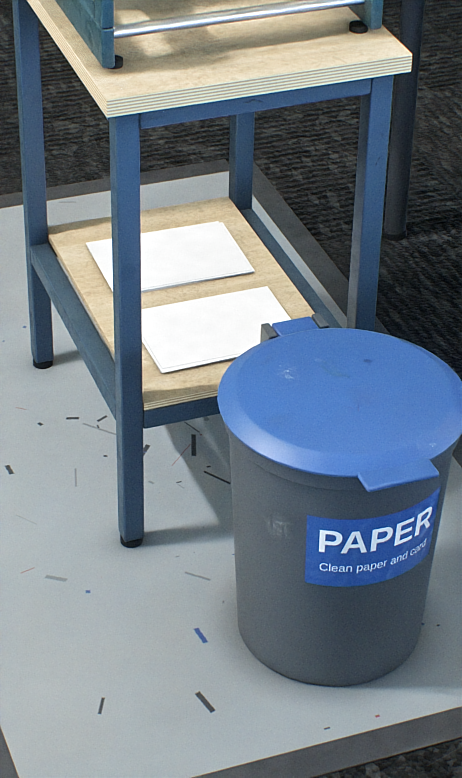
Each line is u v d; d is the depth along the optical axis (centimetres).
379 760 221.2
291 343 226.3
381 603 223.1
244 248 272.1
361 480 206.3
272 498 215.0
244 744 222.7
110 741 222.9
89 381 285.3
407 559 220.7
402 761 221.1
